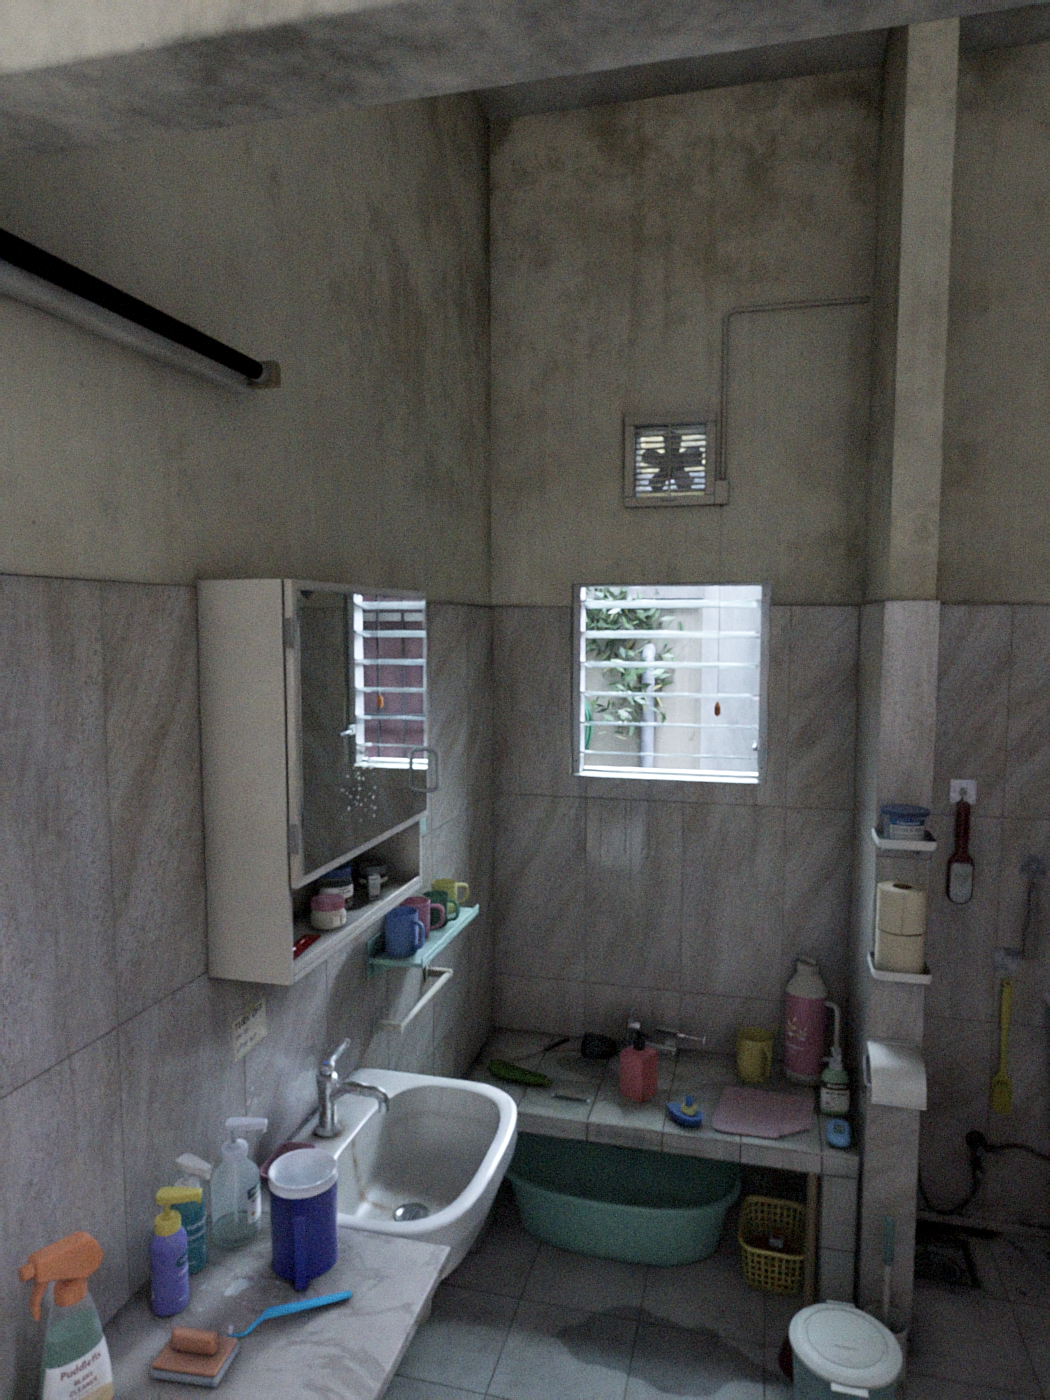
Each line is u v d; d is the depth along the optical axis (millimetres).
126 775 1247
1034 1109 2639
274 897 1398
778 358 2645
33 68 708
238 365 1376
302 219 1695
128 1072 1265
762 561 2704
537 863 2949
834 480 2636
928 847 2002
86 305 1115
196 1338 1149
